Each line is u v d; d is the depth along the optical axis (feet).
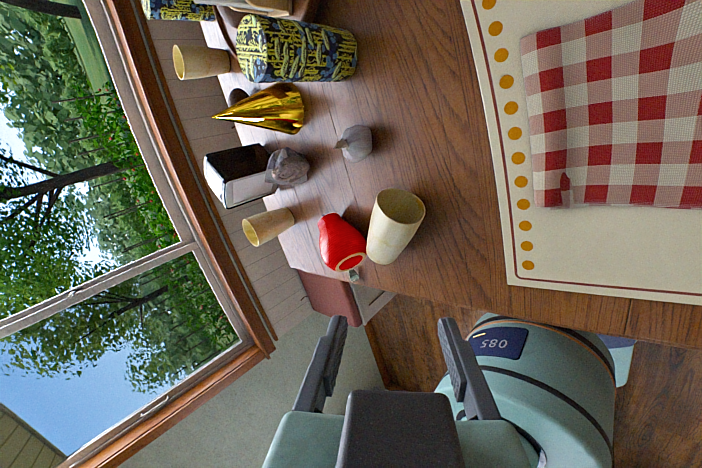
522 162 0.867
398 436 0.197
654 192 0.620
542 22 0.644
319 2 1.038
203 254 4.216
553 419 1.059
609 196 0.710
